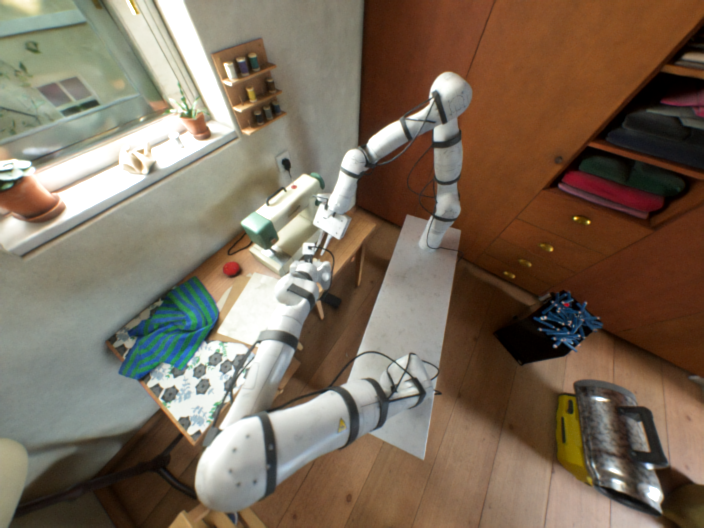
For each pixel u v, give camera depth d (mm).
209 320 894
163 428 1295
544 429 1336
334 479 1197
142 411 1188
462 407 1385
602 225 1169
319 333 1605
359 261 1463
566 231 1289
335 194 770
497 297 1790
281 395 1396
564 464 1214
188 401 751
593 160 1067
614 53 793
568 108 947
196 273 1011
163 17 669
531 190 1243
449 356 1543
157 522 1100
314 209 1030
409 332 934
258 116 880
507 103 1046
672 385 1481
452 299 1771
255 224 822
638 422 1099
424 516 1132
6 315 603
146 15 651
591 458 1068
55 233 611
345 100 1331
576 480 1219
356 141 1662
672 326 1324
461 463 1244
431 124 630
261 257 978
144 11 644
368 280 1845
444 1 936
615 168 1043
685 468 1258
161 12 660
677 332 1331
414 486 1190
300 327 477
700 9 661
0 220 606
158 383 777
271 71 877
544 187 1215
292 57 922
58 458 925
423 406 795
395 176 1706
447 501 1163
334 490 1174
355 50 1201
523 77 959
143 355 811
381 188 1874
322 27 970
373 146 684
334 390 425
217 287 977
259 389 390
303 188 938
